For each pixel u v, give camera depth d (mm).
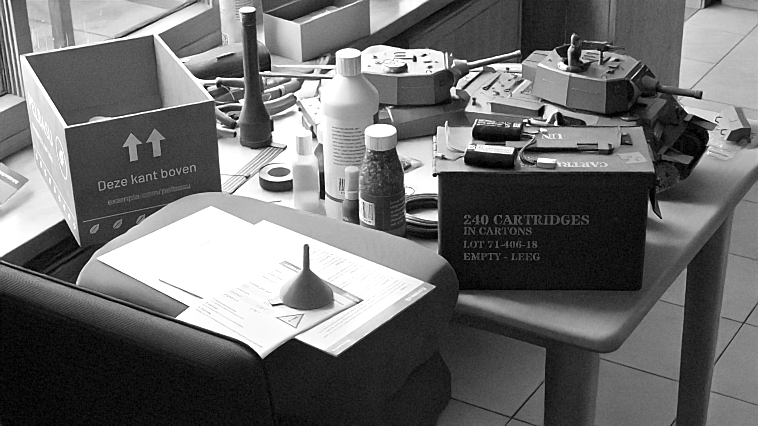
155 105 2478
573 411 2095
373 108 2143
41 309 1713
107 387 1720
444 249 2010
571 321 1963
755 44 4897
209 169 2209
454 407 3068
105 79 2417
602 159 1976
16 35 2427
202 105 2158
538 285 2031
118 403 1727
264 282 1866
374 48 2885
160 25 2780
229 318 1787
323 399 1756
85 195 2142
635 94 2259
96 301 1697
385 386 1807
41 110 2248
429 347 1898
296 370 1756
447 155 1997
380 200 2068
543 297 2020
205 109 2163
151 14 5294
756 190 3934
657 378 3147
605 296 2019
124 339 1652
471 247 2007
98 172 2135
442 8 3349
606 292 2028
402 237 2114
